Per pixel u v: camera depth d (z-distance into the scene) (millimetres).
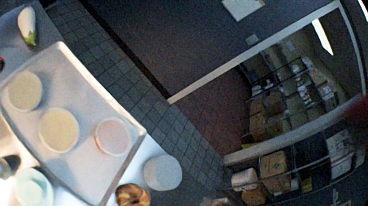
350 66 1452
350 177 1135
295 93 3504
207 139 2430
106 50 1798
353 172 1109
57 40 495
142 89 1960
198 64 1762
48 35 470
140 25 1715
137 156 568
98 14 1778
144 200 473
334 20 1276
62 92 457
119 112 581
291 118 3076
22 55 374
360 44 803
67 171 380
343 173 1268
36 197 222
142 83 1996
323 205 1270
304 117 2785
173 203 578
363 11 308
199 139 2306
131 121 593
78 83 510
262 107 3619
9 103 307
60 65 478
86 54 1586
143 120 1795
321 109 2512
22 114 335
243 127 3488
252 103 3873
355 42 841
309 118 2654
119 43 1929
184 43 1682
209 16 1439
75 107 474
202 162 2160
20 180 217
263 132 3114
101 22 1833
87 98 516
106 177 456
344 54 1524
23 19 337
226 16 1383
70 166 393
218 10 1376
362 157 984
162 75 1989
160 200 548
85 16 1735
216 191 2114
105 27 1858
